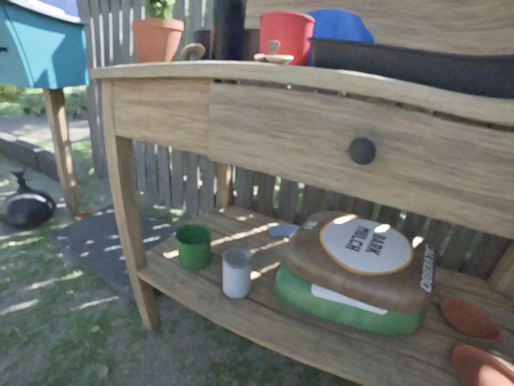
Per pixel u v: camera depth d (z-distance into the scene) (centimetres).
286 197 124.4
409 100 26.7
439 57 26.7
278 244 92.1
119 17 136.3
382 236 65.8
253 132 37.5
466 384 44.3
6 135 235.9
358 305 56.8
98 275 102.4
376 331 55.8
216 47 53.2
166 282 70.1
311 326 60.4
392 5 63.1
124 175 61.6
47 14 98.7
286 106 34.0
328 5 71.2
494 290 71.2
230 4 49.3
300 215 124.2
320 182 35.4
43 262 104.2
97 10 143.1
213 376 70.1
